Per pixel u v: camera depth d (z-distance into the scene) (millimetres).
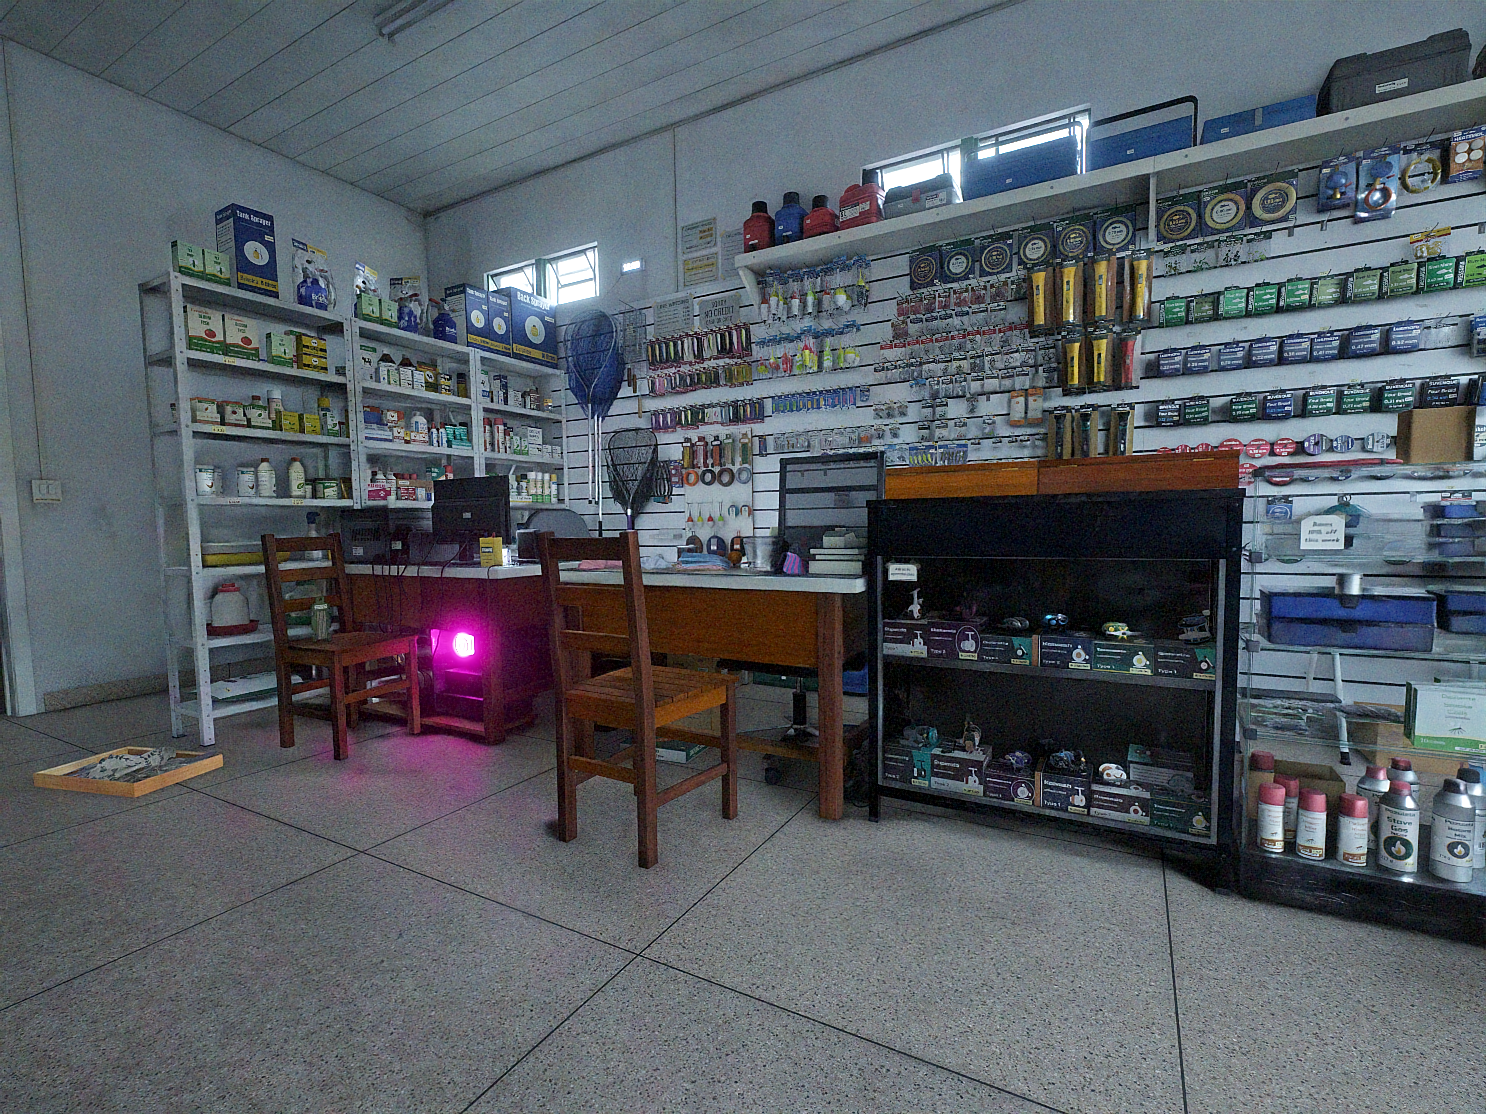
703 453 4230
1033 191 3025
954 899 1684
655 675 2184
